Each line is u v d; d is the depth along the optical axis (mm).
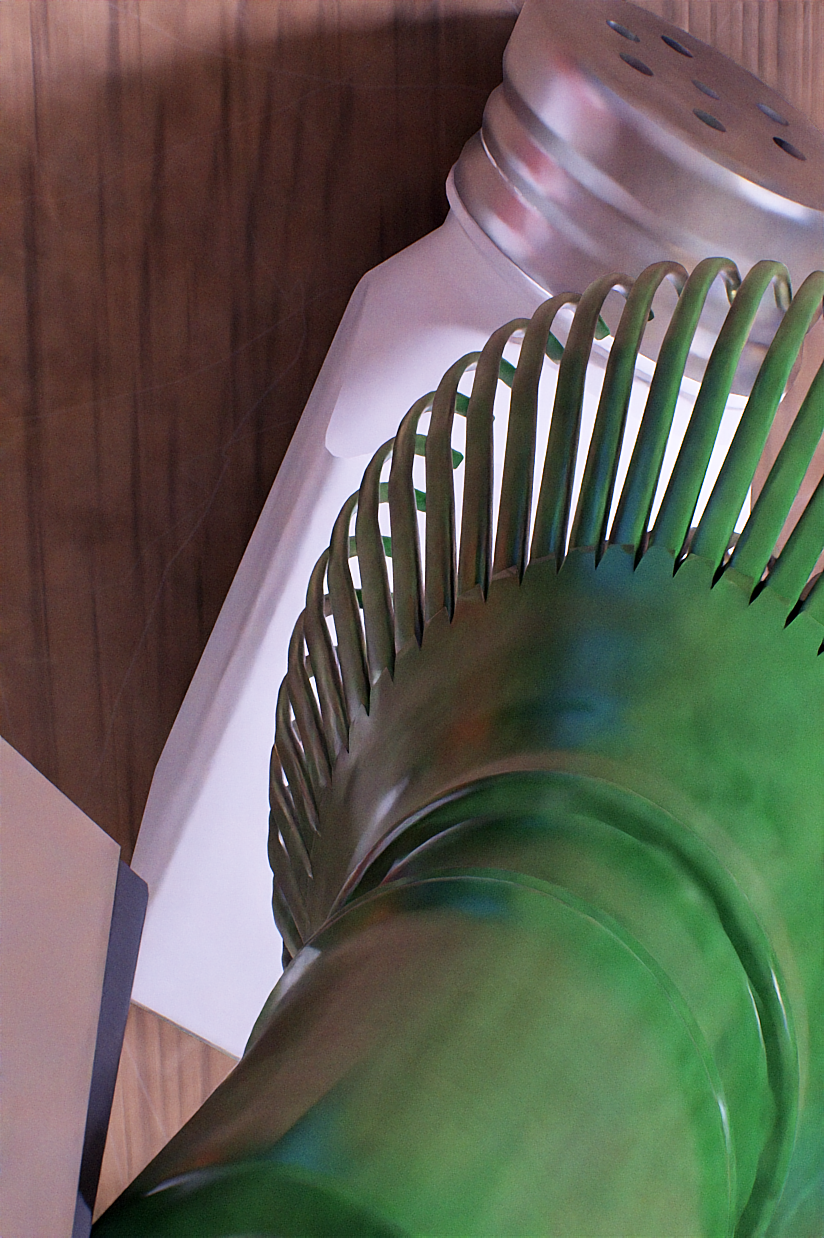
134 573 374
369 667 178
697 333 314
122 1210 110
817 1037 156
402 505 189
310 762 183
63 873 127
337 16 347
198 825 330
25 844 127
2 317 363
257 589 327
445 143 351
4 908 120
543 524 175
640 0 343
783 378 184
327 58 348
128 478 369
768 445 361
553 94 313
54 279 361
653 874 149
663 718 159
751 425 180
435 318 321
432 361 319
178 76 351
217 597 374
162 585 374
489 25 345
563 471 179
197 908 333
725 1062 145
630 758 156
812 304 192
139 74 351
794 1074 150
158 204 356
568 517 176
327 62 349
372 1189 108
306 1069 119
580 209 312
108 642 377
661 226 310
